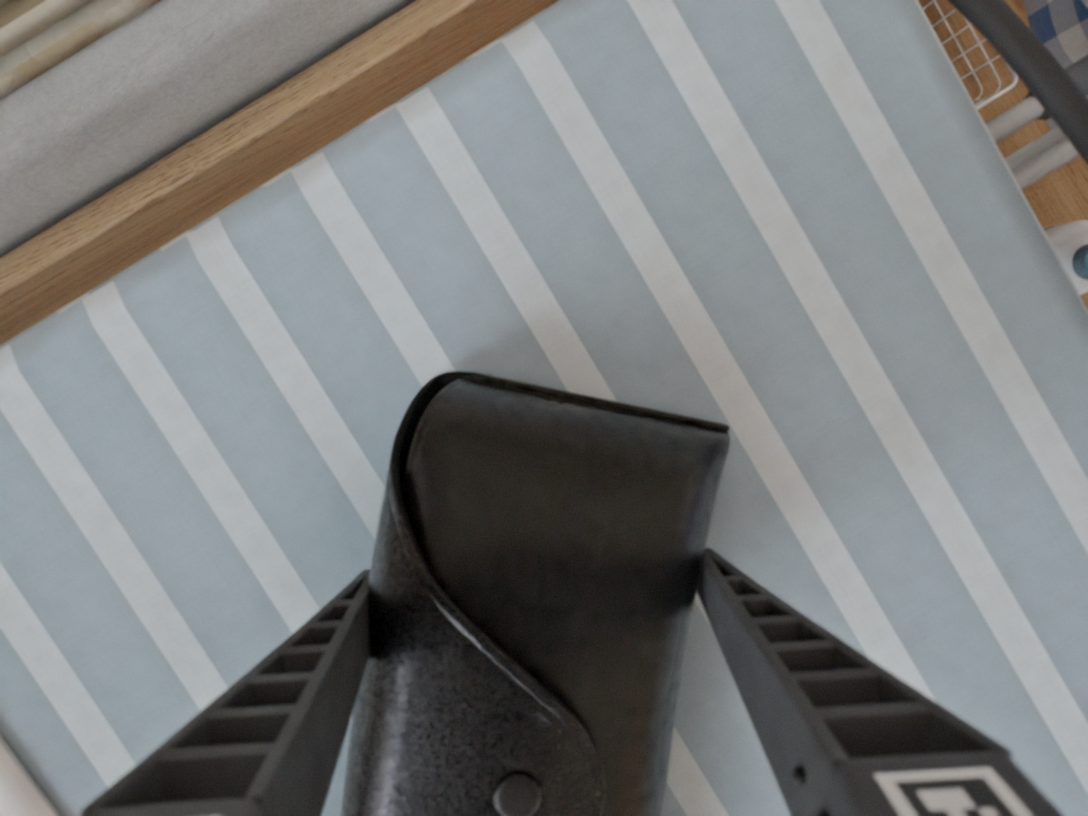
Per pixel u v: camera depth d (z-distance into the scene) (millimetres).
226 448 212
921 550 217
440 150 207
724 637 178
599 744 187
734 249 210
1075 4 607
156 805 113
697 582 197
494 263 210
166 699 217
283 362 211
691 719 219
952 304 212
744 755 220
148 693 216
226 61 631
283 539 214
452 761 181
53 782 218
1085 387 214
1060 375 214
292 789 127
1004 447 215
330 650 160
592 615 185
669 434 197
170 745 129
